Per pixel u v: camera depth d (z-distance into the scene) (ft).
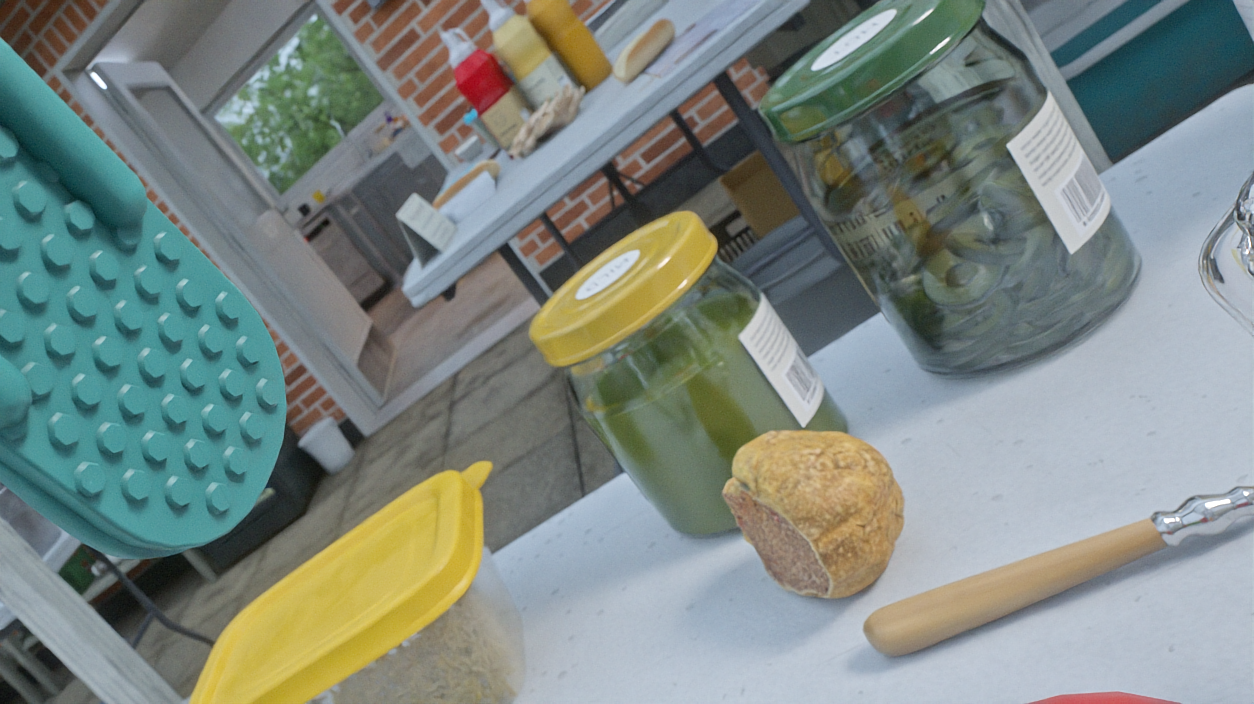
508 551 1.736
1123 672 0.748
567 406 9.534
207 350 0.300
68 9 12.730
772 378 1.175
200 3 22.835
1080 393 1.019
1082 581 0.820
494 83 6.424
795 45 6.809
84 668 7.148
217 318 0.305
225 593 13.326
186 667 11.859
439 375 14.346
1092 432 0.964
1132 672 0.743
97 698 13.829
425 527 1.413
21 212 0.259
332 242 25.243
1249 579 0.732
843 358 1.428
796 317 6.099
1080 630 0.803
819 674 0.976
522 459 9.273
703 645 1.143
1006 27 4.313
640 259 1.208
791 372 1.189
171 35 23.297
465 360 13.936
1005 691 0.810
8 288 0.256
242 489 0.309
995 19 4.308
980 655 0.856
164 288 0.291
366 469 13.157
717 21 4.935
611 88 5.876
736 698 1.035
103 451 0.274
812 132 1.075
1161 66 5.728
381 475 12.386
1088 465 0.935
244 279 14.113
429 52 12.111
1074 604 0.827
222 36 25.499
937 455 1.108
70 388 0.268
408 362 16.835
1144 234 1.148
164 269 0.291
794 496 0.972
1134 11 5.629
